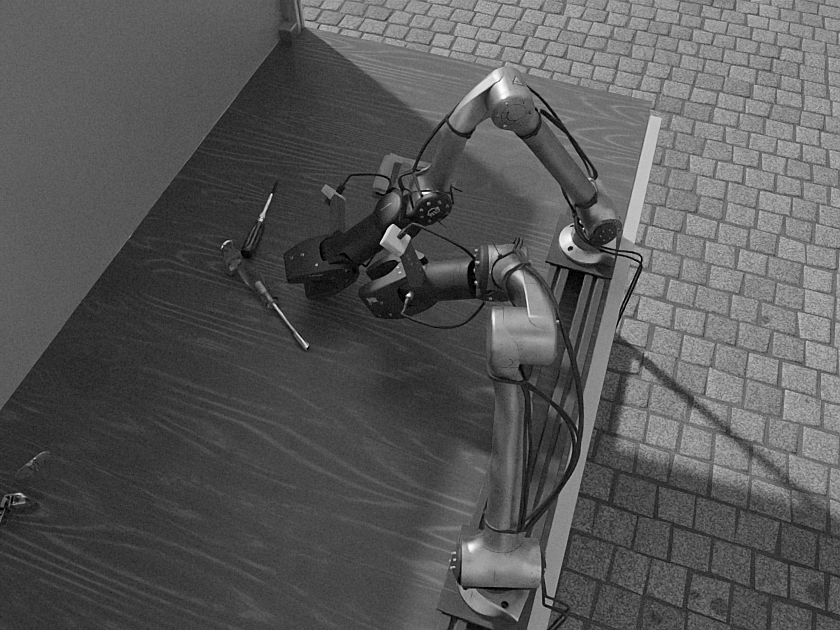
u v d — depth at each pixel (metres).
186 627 1.031
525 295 0.783
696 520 1.980
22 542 1.101
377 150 1.605
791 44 3.241
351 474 1.166
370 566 1.081
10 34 1.031
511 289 0.821
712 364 2.272
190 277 1.400
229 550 1.095
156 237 1.460
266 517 1.125
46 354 1.299
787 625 1.816
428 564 1.083
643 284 2.452
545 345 0.754
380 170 1.544
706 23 3.337
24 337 1.242
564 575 1.896
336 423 1.219
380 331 1.326
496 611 0.984
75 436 1.205
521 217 1.488
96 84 1.237
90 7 1.170
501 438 0.828
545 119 1.664
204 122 1.612
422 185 1.162
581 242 1.338
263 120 1.665
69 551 1.094
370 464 1.176
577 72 3.121
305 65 1.784
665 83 3.077
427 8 3.407
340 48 1.824
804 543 1.938
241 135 1.636
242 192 1.532
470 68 1.775
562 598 1.862
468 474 1.165
